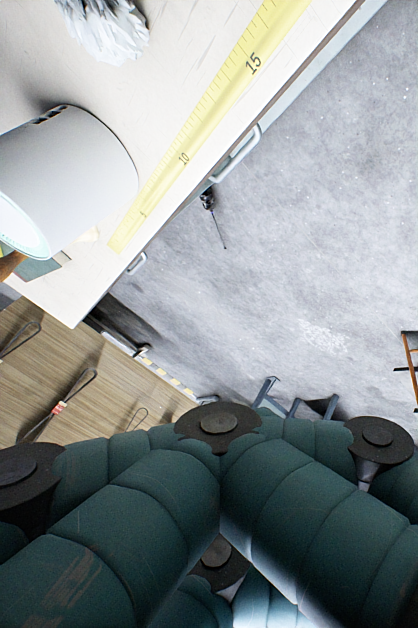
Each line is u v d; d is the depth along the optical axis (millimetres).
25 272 679
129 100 321
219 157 330
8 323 1874
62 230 330
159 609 50
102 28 238
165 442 67
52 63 324
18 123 403
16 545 52
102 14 230
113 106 333
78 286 686
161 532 52
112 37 243
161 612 72
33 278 686
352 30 898
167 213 418
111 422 2080
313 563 51
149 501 54
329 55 958
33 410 1860
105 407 2078
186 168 354
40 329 1914
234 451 66
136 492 55
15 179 293
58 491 57
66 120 335
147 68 291
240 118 291
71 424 1953
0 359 1775
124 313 3084
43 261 607
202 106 296
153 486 56
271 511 57
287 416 2873
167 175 371
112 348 2174
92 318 3293
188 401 2406
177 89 294
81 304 752
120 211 451
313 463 66
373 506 58
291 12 223
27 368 1883
